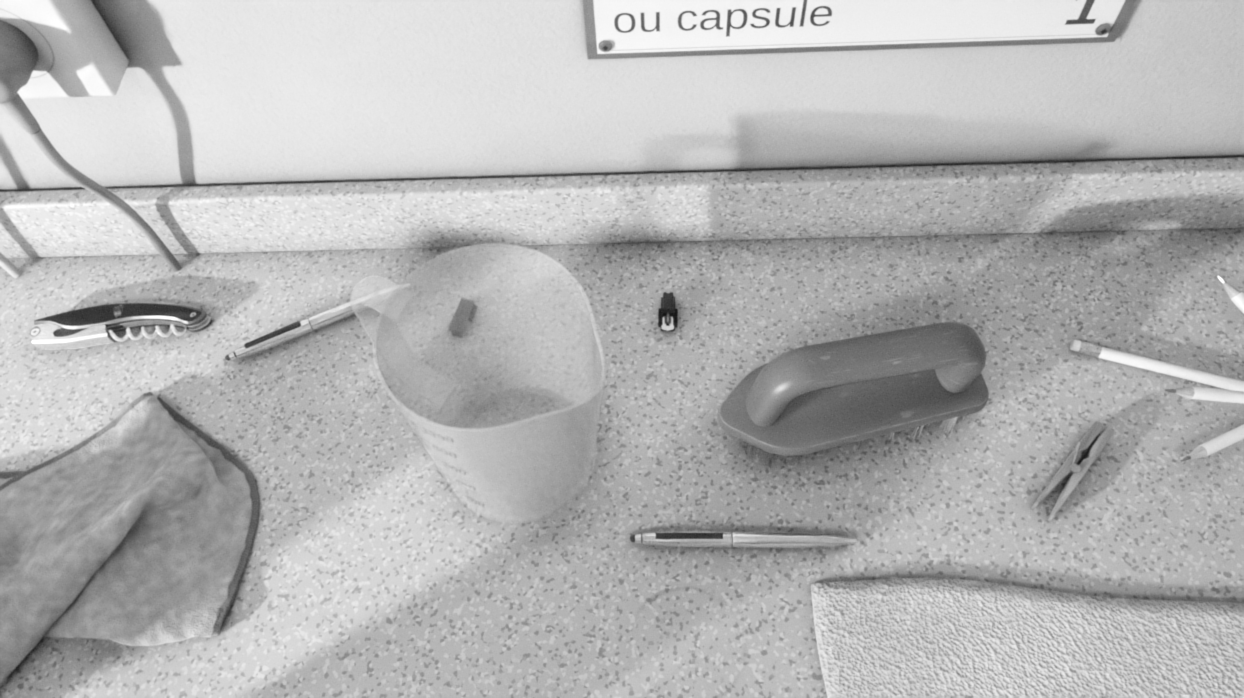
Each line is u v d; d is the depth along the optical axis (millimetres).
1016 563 541
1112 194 625
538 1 515
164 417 604
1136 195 626
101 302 669
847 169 623
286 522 576
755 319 636
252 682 527
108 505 565
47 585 527
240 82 567
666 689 514
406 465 592
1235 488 559
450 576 553
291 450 601
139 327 655
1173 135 601
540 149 615
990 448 579
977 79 562
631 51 539
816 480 574
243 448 604
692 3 510
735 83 565
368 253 681
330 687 523
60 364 644
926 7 512
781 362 529
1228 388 589
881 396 561
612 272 662
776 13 516
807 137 604
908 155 618
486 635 534
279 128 600
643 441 593
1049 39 530
